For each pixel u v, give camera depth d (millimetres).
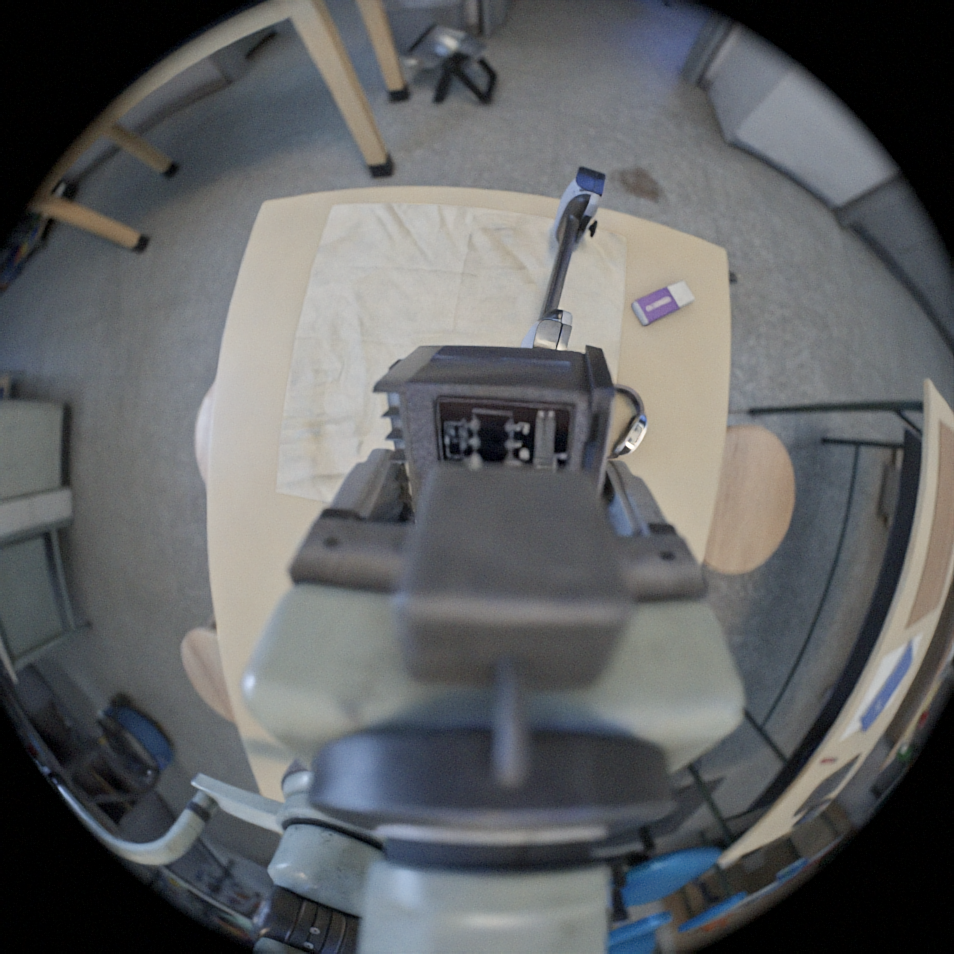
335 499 111
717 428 307
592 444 110
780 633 1089
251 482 331
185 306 1056
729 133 826
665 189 946
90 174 949
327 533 87
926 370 894
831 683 1109
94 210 999
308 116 951
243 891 1791
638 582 76
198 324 1061
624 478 125
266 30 701
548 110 925
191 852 1436
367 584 76
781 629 1087
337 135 965
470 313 306
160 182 988
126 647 1246
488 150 962
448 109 940
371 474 122
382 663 58
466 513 60
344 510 104
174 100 782
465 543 54
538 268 300
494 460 123
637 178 947
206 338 1066
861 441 783
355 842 171
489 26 770
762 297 969
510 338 307
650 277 296
